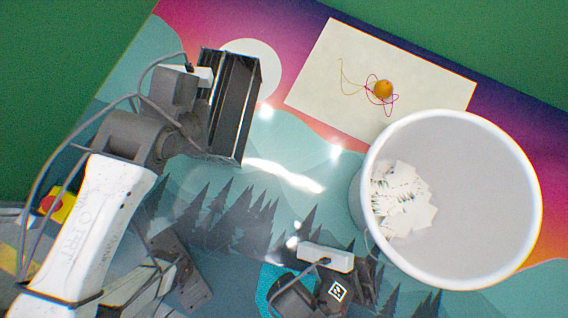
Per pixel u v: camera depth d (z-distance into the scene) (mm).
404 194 721
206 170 778
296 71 835
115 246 348
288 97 819
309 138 796
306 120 806
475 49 766
